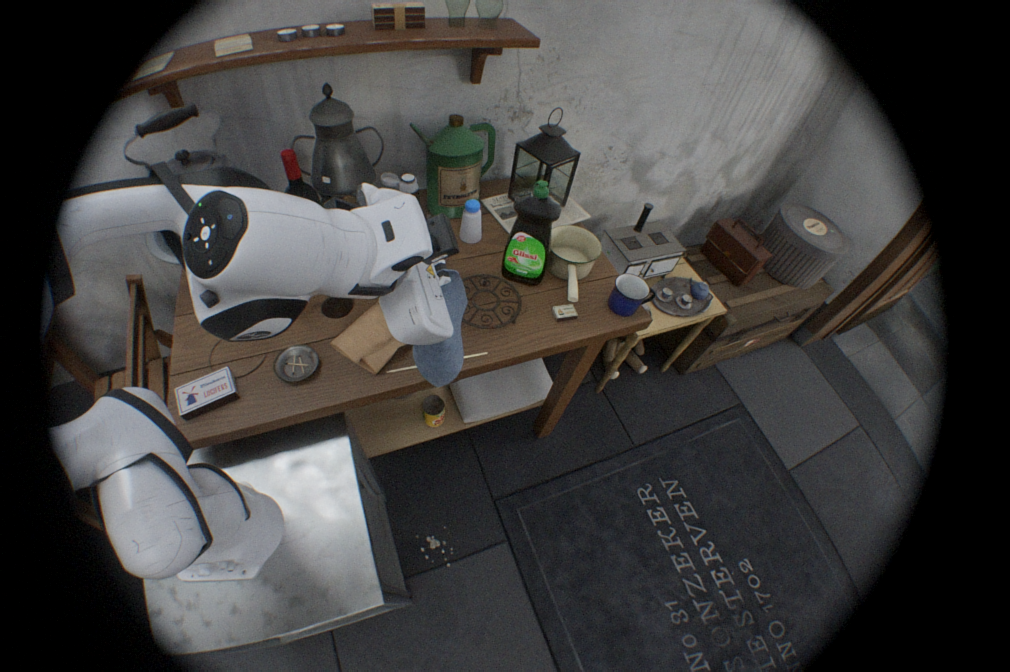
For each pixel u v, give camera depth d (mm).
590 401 1790
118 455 386
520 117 1136
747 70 1241
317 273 329
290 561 677
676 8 990
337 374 801
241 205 271
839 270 1831
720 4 1006
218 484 529
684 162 1526
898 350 2242
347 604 650
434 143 964
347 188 886
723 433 1765
